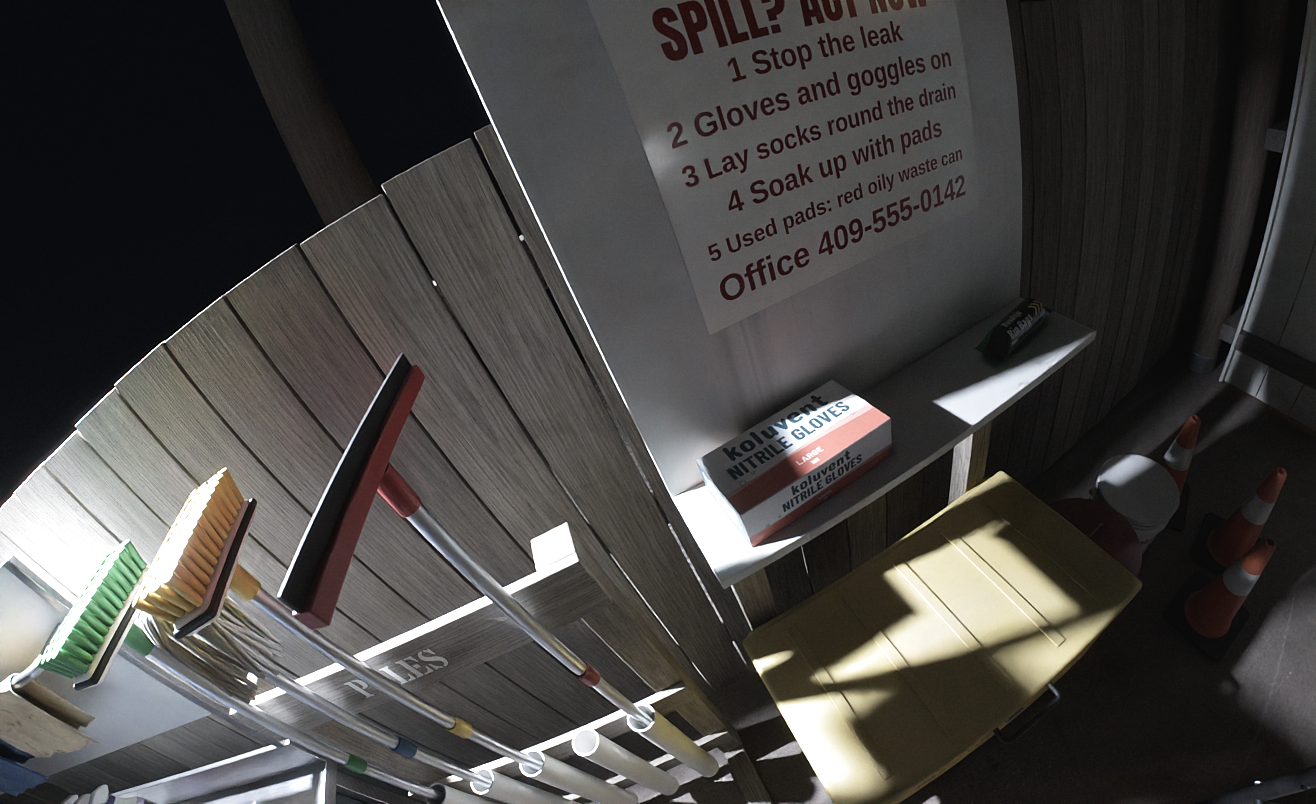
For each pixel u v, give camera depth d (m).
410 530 0.841
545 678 1.202
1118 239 1.199
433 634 0.670
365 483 0.435
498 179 0.619
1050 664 0.685
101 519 0.583
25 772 0.434
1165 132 1.055
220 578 0.411
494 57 0.375
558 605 0.723
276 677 0.560
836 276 0.621
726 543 0.615
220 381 0.592
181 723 0.666
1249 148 1.048
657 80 0.433
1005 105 0.572
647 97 0.439
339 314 0.627
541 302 0.729
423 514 0.517
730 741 1.342
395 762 0.891
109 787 0.888
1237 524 1.027
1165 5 0.802
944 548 0.967
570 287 0.513
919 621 0.867
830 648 0.898
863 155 0.545
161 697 0.618
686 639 1.317
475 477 0.834
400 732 1.146
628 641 0.865
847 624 0.924
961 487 1.093
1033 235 1.031
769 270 0.582
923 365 0.740
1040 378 0.630
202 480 0.644
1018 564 0.863
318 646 0.552
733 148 0.493
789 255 0.581
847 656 0.871
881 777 0.668
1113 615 0.688
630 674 1.321
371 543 0.824
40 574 0.554
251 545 0.733
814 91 0.485
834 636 0.915
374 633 0.933
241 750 0.988
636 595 1.138
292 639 0.866
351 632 0.910
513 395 0.787
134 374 0.525
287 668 0.900
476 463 0.821
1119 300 1.366
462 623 0.677
